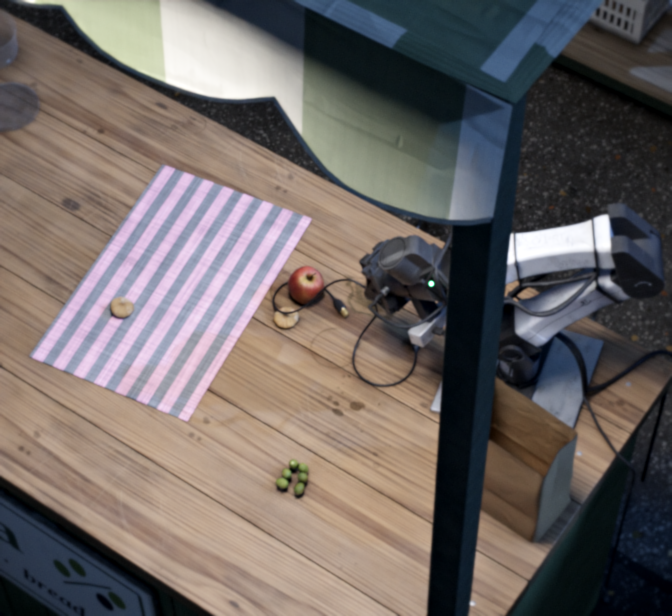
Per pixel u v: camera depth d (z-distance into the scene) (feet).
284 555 8.637
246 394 9.208
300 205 9.965
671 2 13.541
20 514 9.336
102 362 9.342
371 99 4.497
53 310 9.564
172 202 9.991
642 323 12.856
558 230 8.273
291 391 9.212
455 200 4.555
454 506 6.069
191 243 9.810
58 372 9.320
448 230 13.418
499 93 4.226
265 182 10.073
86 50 14.656
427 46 4.319
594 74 13.370
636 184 13.646
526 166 13.783
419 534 8.689
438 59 4.292
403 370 9.274
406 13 4.395
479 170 4.419
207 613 8.494
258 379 9.262
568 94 14.229
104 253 9.782
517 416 8.577
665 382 9.190
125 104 10.462
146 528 8.745
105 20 4.953
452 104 4.330
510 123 4.467
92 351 9.386
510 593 8.485
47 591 10.064
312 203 9.971
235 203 9.975
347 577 8.557
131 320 9.503
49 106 10.467
